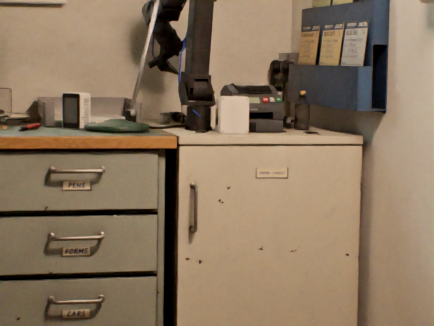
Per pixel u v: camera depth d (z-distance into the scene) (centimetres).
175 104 324.6
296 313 266.6
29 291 251.5
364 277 272.9
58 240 248.2
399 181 251.1
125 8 318.5
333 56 278.0
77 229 252.7
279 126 270.3
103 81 319.0
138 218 255.7
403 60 248.4
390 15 255.7
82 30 316.2
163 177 257.8
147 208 256.0
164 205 258.6
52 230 251.4
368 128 269.7
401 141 249.8
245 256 262.3
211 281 260.9
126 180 254.2
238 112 263.7
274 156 261.6
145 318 258.4
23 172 248.6
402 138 249.3
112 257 255.2
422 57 238.4
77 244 253.0
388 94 257.1
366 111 270.9
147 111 322.8
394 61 253.5
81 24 316.0
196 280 260.0
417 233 241.5
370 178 268.6
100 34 317.5
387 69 256.8
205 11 270.5
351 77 259.2
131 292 257.0
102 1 316.8
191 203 258.0
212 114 285.5
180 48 303.0
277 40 329.9
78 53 316.6
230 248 261.2
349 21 269.9
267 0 328.0
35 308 252.2
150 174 255.4
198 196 258.2
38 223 250.5
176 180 258.6
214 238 260.1
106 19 317.5
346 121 284.7
